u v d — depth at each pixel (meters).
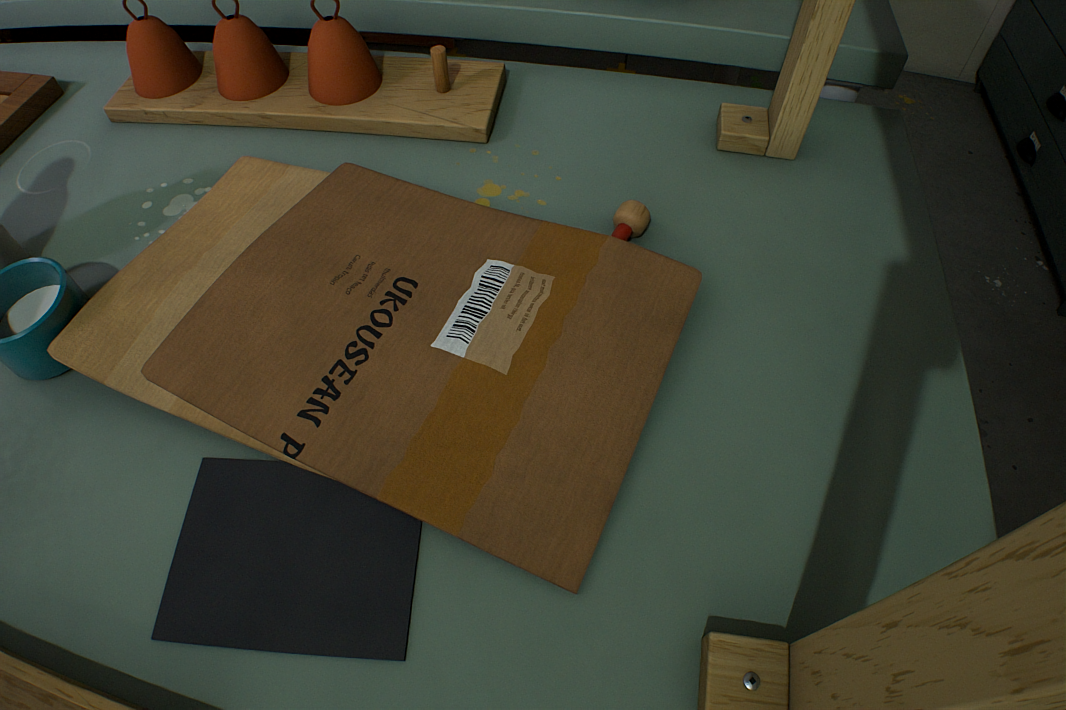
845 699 0.218
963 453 0.354
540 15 0.532
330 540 0.327
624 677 0.293
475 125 0.487
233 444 0.359
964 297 1.464
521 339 0.379
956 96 1.911
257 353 0.371
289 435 0.349
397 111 0.497
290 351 0.374
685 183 0.475
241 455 0.355
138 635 0.300
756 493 0.343
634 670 0.295
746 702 0.271
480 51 2.003
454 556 0.325
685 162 0.487
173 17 0.583
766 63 0.532
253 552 0.323
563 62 1.968
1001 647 0.140
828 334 0.400
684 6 0.532
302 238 0.418
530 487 0.337
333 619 0.305
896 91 1.913
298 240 0.416
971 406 0.371
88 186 0.479
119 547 0.325
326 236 0.421
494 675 0.294
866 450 0.356
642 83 0.543
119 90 0.524
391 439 0.349
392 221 0.437
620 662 0.297
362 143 0.500
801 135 0.469
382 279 0.406
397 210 0.444
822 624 0.305
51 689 0.267
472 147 0.497
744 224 0.452
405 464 0.341
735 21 0.520
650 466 0.351
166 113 0.509
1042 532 0.134
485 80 0.519
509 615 0.309
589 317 0.386
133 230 0.452
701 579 0.318
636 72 1.940
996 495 1.194
